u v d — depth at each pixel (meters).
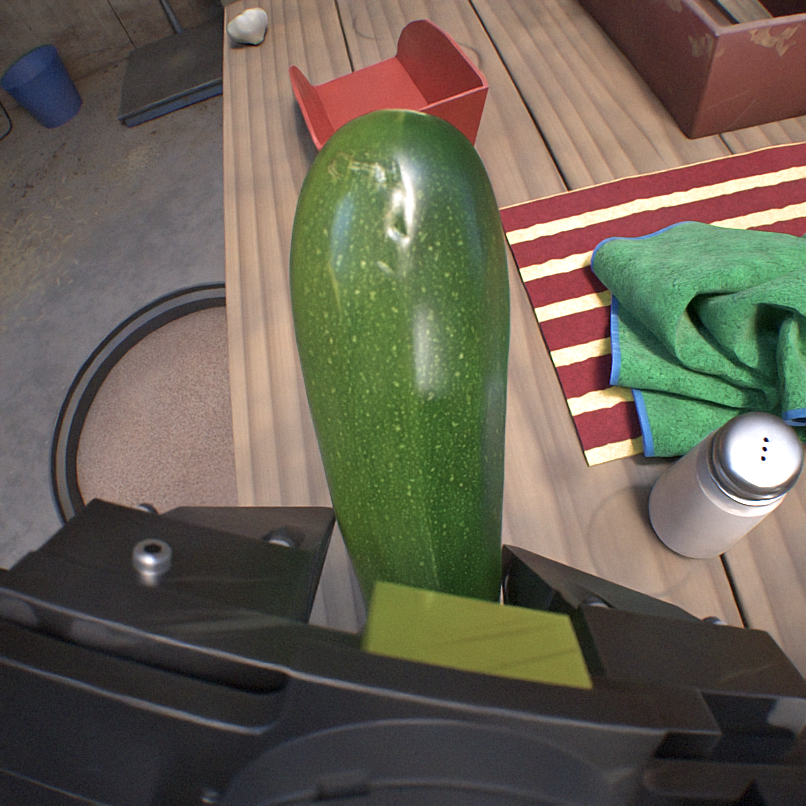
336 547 0.354
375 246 0.109
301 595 0.094
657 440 0.320
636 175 0.430
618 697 0.065
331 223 0.110
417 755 0.056
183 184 1.830
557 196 0.430
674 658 0.091
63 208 1.925
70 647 0.067
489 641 0.071
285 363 0.417
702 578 0.307
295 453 0.386
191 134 1.942
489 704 0.060
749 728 0.087
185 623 0.075
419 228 0.108
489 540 0.142
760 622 0.290
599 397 0.357
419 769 0.054
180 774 0.066
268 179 0.502
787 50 0.365
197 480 1.032
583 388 0.362
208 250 1.674
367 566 0.141
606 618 0.099
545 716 0.060
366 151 0.108
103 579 0.079
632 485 0.336
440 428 0.122
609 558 0.322
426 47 0.461
